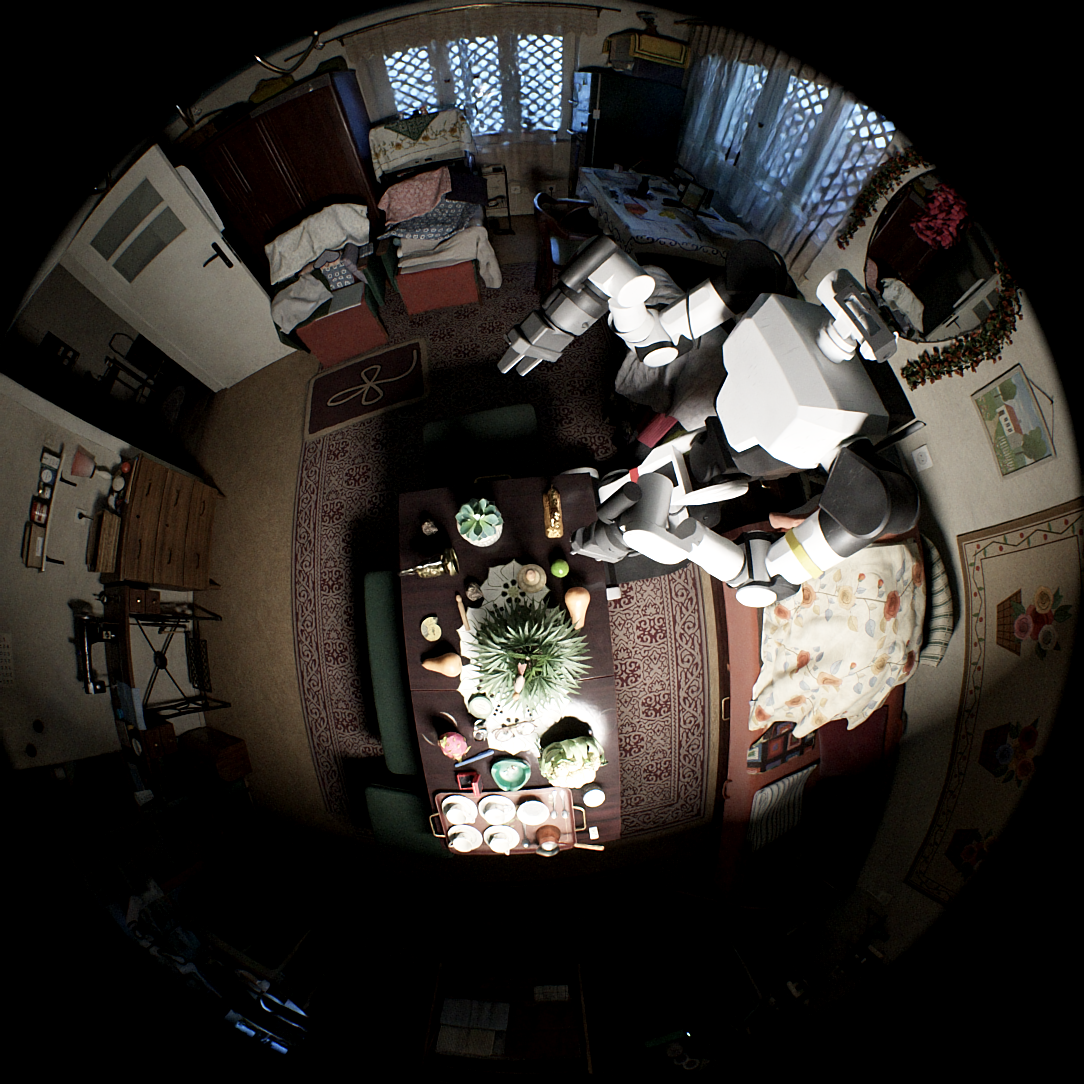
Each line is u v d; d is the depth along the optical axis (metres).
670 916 1.103
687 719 1.385
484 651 0.811
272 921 0.902
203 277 0.897
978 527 0.369
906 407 0.256
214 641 1.518
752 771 0.939
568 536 0.959
